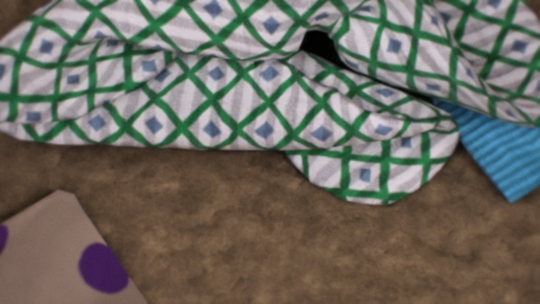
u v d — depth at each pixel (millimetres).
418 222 372
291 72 368
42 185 375
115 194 374
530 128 378
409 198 374
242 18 357
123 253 368
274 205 373
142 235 370
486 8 384
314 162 374
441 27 354
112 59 376
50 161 378
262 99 367
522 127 379
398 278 366
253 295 364
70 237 364
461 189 375
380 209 373
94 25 358
